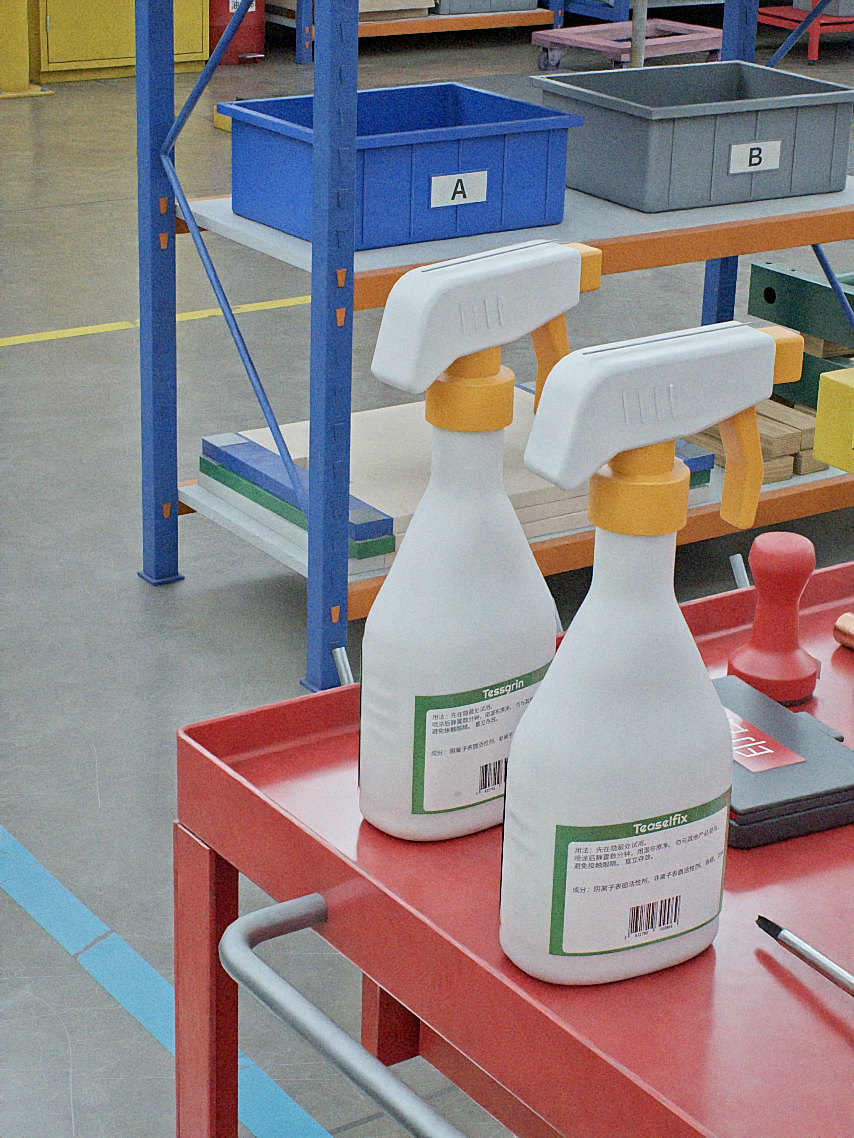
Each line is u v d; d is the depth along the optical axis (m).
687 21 9.119
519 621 0.899
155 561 3.441
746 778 0.931
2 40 7.113
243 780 0.913
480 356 0.864
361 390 4.396
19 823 2.736
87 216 5.674
